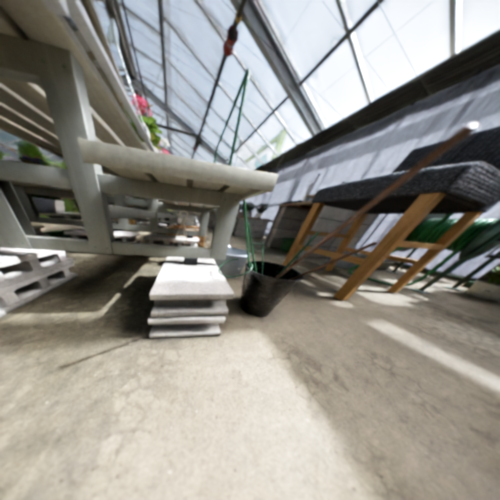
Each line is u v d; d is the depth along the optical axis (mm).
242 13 1523
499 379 343
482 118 1110
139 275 698
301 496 166
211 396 251
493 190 457
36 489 153
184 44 2216
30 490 152
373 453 204
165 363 298
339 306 605
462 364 375
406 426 238
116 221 2164
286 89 1940
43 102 354
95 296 497
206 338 371
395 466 195
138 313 436
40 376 253
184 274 393
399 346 415
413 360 371
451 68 1167
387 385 301
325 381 296
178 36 2159
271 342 381
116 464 174
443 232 857
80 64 249
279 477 177
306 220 820
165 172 229
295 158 2851
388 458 201
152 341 346
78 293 504
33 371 259
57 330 348
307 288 757
